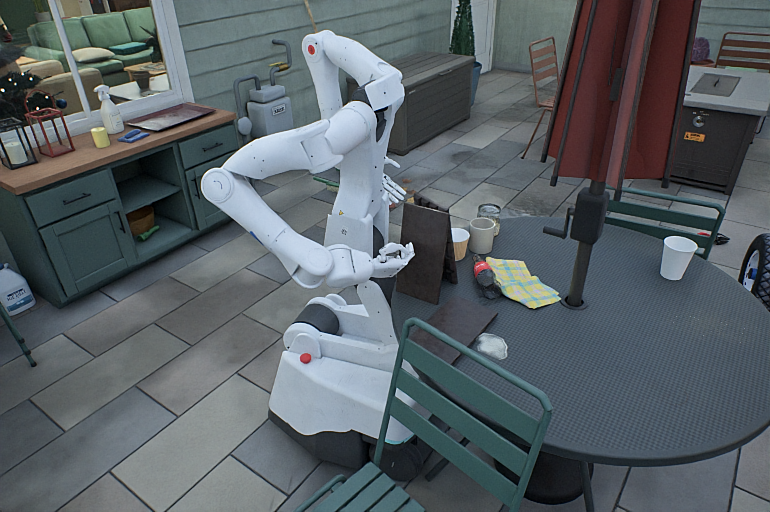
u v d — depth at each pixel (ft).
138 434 6.770
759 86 12.392
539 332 4.681
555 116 4.341
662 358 4.371
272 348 8.086
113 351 8.114
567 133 3.977
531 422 3.487
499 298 5.115
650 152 4.053
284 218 11.658
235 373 7.680
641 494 5.903
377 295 5.564
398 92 4.623
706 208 11.582
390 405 4.396
